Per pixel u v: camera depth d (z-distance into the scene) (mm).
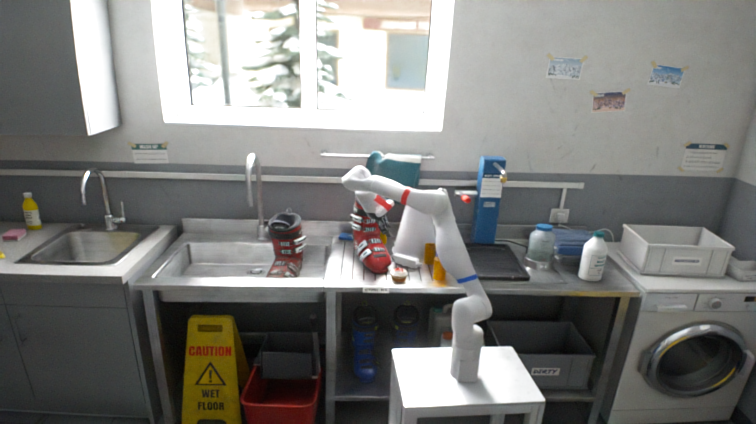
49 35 1920
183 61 2422
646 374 2297
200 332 2301
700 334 2199
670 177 2565
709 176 2570
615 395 2381
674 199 2612
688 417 2453
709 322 2244
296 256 2283
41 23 1902
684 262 2250
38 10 1883
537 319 2866
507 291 2080
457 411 1639
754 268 2334
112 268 2054
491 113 2408
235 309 2773
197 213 2551
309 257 2484
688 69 2361
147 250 2240
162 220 2559
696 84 2389
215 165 2459
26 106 2021
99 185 2477
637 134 2474
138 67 2274
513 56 2313
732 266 2272
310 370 2353
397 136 2434
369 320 2355
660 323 2226
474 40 2280
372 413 2491
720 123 2466
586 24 2271
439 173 2513
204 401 2345
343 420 2438
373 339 2437
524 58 2318
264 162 2461
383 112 2568
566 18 2258
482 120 2419
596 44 2306
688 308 2196
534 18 2254
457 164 2499
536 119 2427
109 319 2110
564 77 2354
